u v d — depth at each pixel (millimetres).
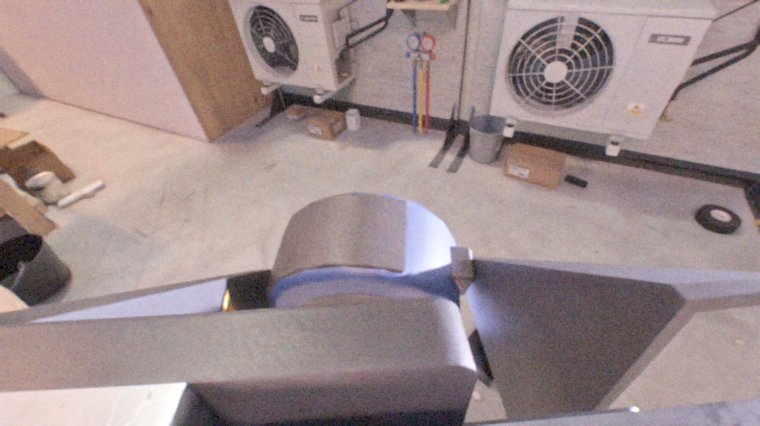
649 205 1710
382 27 1916
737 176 1678
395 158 2203
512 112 1636
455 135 2328
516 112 1626
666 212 1664
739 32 1325
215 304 84
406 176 2048
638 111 1375
